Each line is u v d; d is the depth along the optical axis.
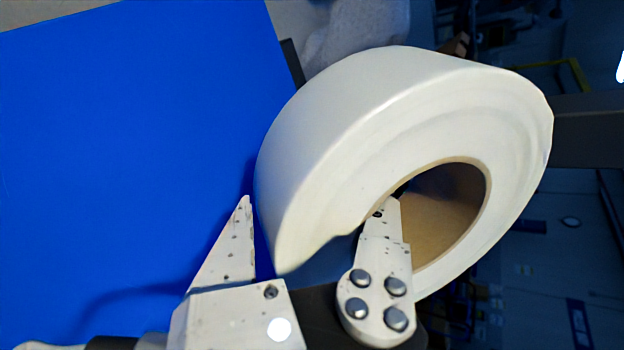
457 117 0.106
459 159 0.120
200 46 0.200
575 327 5.365
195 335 0.068
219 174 0.218
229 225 0.115
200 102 0.202
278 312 0.074
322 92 0.118
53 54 0.133
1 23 0.157
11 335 0.124
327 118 0.104
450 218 0.168
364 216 0.119
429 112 0.099
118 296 0.160
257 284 0.081
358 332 0.068
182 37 0.188
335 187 0.103
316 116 0.110
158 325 0.180
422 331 0.075
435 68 0.099
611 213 6.689
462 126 0.109
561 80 11.733
